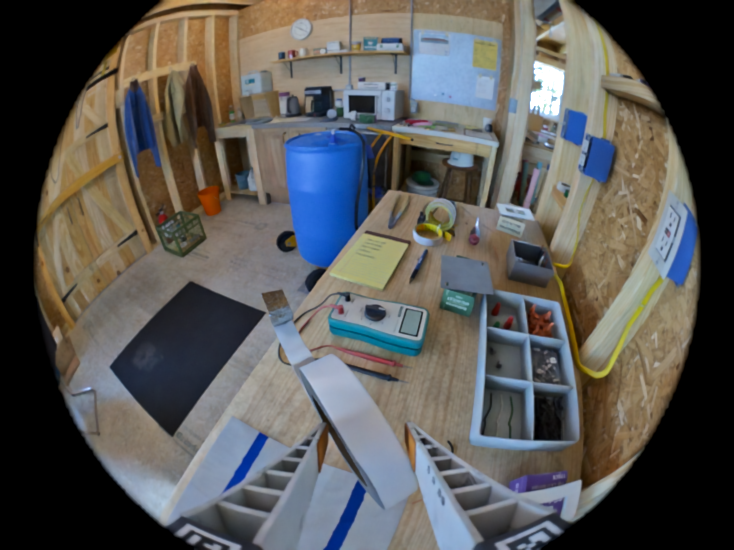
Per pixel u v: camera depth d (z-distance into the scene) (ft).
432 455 0.344
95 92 3.135
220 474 0.850
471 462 0.946
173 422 3.217
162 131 6.339
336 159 4.596
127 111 4.557
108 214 5.309
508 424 1.057
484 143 5.664
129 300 5.348
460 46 5.858
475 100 6.713
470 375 1.322
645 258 0.858
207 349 4.498
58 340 2.952
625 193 1.343
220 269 6.447
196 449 2.958
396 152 6.663
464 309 1.631
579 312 1.887
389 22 6.016
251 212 8.964
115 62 3.152
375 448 0.402
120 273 6.136
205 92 7.032
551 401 1.083
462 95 6.766
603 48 0.964
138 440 2.727
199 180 8.749
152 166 6.773
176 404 3.496
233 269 6.455
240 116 8.953
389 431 0.422
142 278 6.062
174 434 3.062
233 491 0.189
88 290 4.937
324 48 6.829
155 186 7.129
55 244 3.420
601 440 0.949
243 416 1.115
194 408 3.524
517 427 1.041
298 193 5.052
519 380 1.134
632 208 1.247
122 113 4.624
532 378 1.137
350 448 0.394
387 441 0.412
